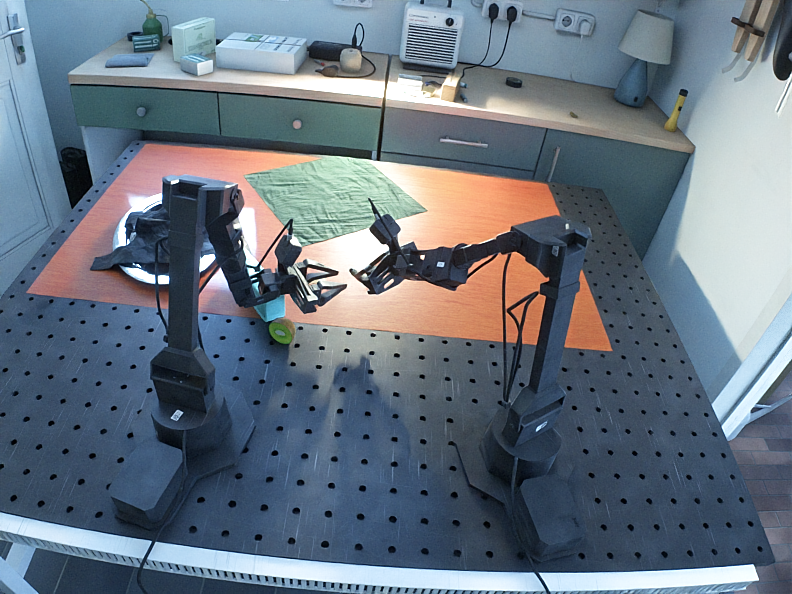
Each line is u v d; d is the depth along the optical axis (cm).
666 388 110.7
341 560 77.6
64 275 118.4
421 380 106.5
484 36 203.7
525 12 194.7
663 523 86.0
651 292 136.5
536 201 166.0
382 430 96.5
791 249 125.0
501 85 194.9
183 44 177.8
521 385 109.0
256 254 131.4
